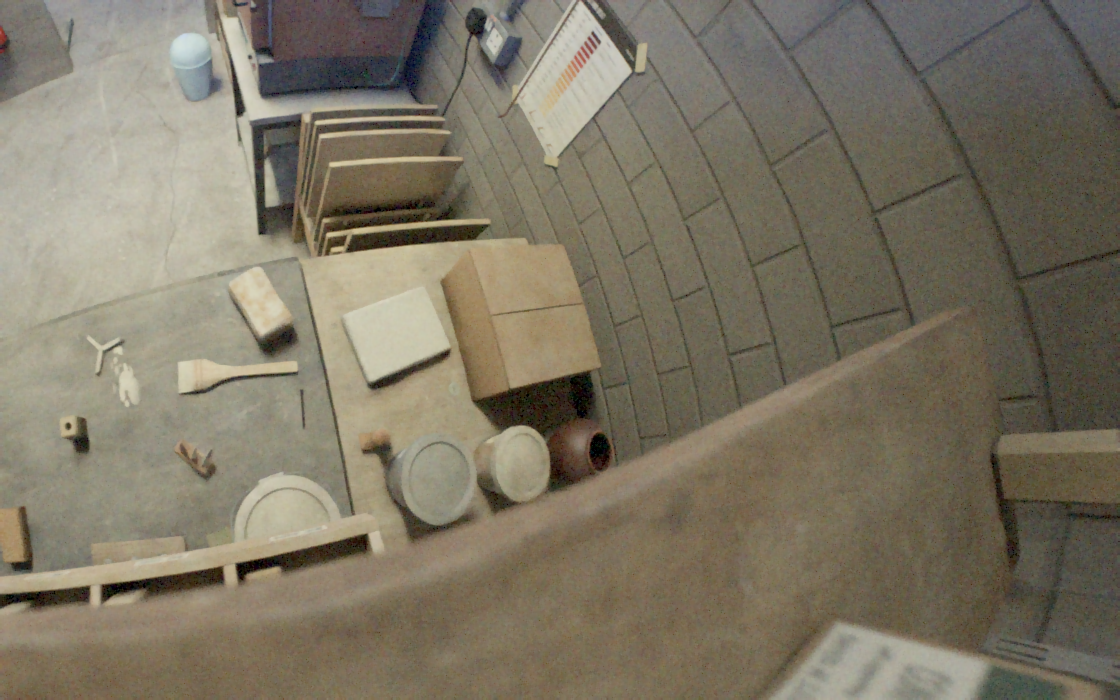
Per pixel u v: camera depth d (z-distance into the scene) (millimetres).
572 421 614
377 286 742
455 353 729
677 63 279
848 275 170
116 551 677
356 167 873
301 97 1018
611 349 602
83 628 53
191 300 741
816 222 189
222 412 719
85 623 56
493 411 717
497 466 597
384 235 863
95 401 722
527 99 603
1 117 1830
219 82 1816
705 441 57
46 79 1828
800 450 52
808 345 228
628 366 565
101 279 1691
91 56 1869
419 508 572
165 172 1749
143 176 1748
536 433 602
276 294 698
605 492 55
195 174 1745
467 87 782
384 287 742
